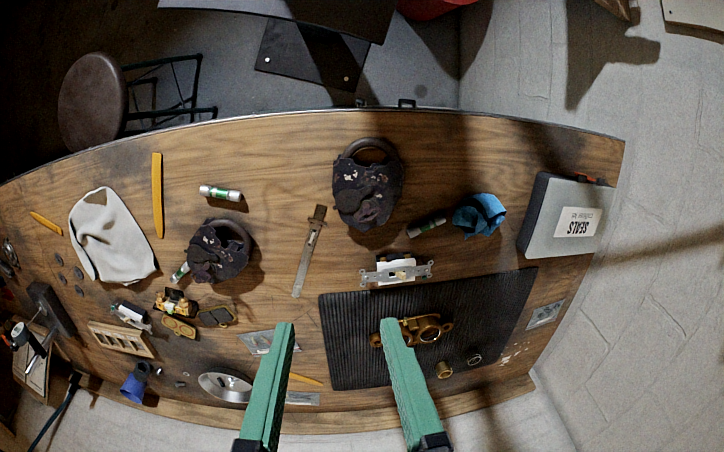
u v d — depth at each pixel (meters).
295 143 0.301
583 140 0.320
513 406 0.555
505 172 0.336
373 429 0.543
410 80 1.080
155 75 0.941
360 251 0.372
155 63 0.657
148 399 0.536
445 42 1.004
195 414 0.535
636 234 0.340
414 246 0.376
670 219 0.250
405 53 1.024
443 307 0.433
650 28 0.186
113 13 0.730
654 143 0.272
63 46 0.708
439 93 1.111
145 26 0.817
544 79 0.566
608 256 0.420
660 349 0.233
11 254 0.301
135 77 0.923
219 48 0.940
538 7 0.487
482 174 0.335
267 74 1.022
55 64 0.739
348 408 0.585
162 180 0.302
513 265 0.413
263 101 1.072
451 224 0.365
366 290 0.403
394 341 0.154
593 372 0.409
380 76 1.066
